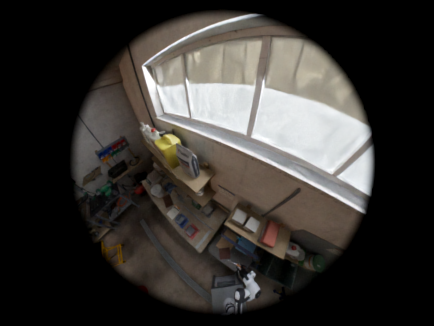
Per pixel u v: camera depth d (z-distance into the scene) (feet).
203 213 4.324
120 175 5.117
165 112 3.108
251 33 0.714
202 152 2.619
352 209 0.819
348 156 0.871
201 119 2.349
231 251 3.402
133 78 2.526
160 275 3.575
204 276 3.870
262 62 0.905
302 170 1.342
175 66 1.702
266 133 1.592
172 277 3.620
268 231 2.025
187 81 1.784
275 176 1.603
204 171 2.748
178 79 1.903
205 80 1.584
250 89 1.282
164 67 1.858
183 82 1.889
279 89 1.051
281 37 0.627
